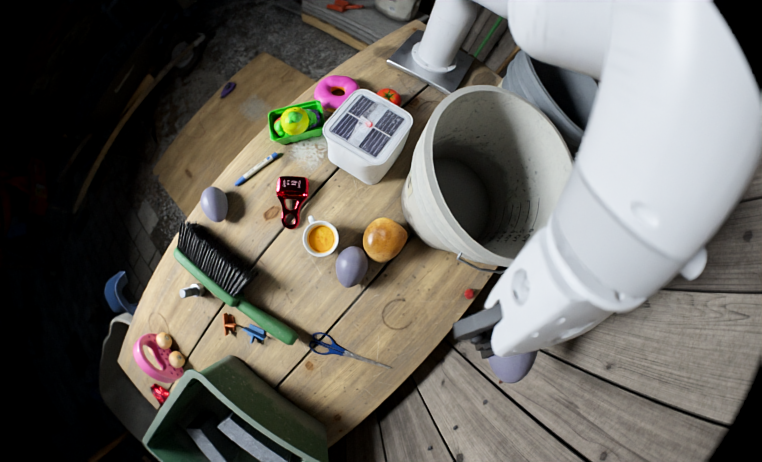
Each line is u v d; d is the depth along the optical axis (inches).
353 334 17.64
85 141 26.14
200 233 15.27
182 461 9.80
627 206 2.00
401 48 20.14
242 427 12.56
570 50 2.90
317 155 18.61
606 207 2.41
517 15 3.06
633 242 2.03
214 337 15.99
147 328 14.77
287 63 51.69
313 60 52.61
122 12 24.75
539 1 2.41
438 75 20.27
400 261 18.65
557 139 11.11
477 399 12.83
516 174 15.76
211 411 14.66
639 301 2.57
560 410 7.42
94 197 39.34
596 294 2.93
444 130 14.16
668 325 4.89
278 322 15.87
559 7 2.24
